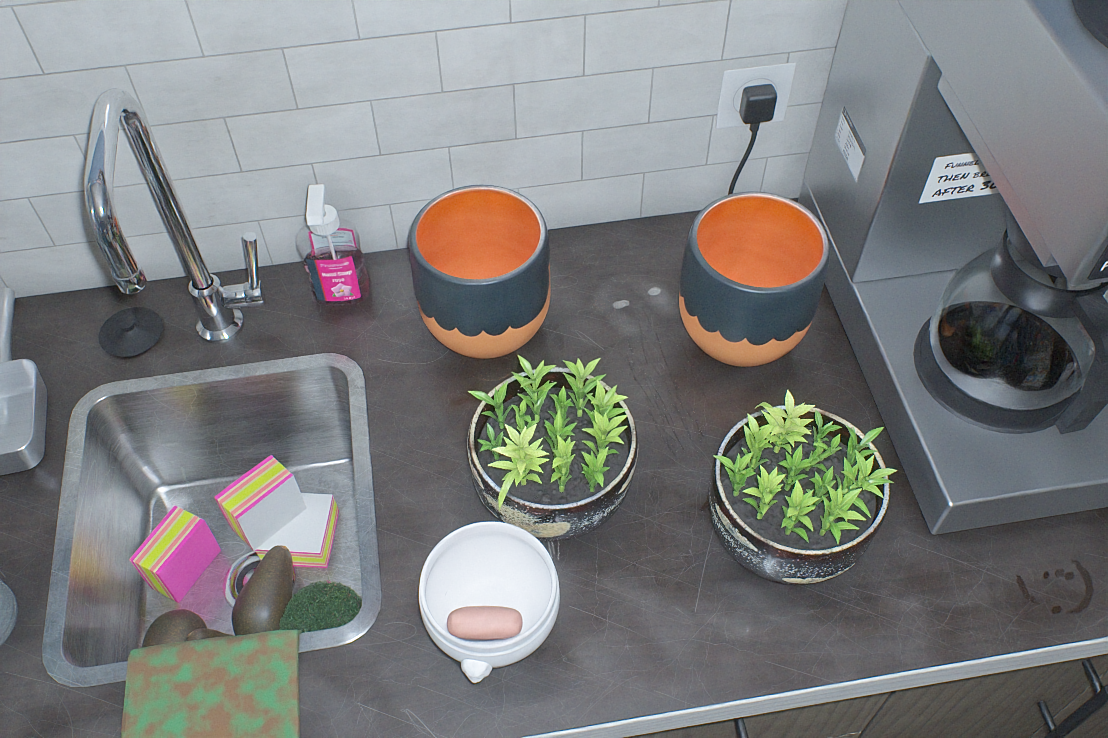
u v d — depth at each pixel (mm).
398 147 1148
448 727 935
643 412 1131
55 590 1014
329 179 1169
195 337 1197
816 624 988
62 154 1082
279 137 1111
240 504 1148
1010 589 1007
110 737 932
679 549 1035
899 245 1096
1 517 1063
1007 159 798
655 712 941
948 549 1032
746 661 968
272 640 976
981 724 1246
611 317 1208
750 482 995
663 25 1078
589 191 1250
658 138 1201
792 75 1159
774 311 1046
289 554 1185
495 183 1215
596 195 1258
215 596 1210
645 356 1175
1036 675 1117
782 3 1080
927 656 969
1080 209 717
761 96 1146
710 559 1028
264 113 1083
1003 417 1028
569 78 1112
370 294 1232
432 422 1126
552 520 965
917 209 1054
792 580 963
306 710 945
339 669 967
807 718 1104
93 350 1187
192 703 945
